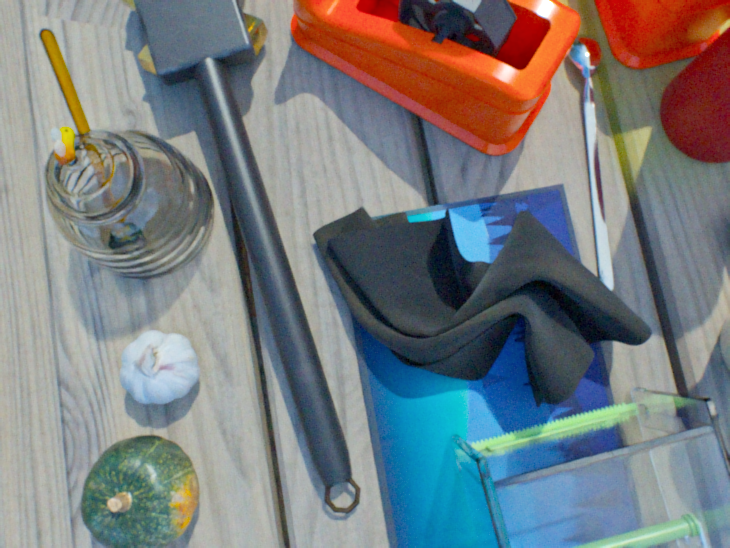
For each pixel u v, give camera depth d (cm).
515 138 45.3
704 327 44.0
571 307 43.1
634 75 47.0
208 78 42.4
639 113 46.5
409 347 39.2
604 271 44.3
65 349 44.0
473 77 38.1
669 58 46.4
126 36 47.7
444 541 41.5
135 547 37.8
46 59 47.4
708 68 39.6
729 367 43.1
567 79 46.9
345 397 43.4
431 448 42.5
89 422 43.3
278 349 41.6
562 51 38.1
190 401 43.4
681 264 44.7
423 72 41.0
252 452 42.9
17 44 80.9
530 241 40.5
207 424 43.2
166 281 44.8
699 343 43.9
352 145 46.3
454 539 41.6
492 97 38.8
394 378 43.2
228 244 45.3
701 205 45.4
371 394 43.0
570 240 44.7
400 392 43.1
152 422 43.2
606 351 43.8
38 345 74.9
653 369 43.6
